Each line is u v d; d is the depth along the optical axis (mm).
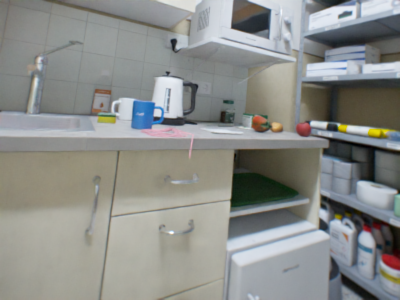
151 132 735
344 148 1651
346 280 1414
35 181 537
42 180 544
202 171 749
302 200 1029
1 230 505
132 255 635
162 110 807
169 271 683
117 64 1171
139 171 652
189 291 711
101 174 605
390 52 1682
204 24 1188
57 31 1051
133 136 631
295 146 919
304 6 1814
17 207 520
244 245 813
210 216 756
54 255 549
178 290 694
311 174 1057
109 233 609
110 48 1158
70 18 1078
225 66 1490
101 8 1110
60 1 1068
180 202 708
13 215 516
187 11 1049
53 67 1038
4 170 512
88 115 1069
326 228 1231
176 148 677
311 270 878
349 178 1433
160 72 1278
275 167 1244
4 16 962
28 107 879
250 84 1595
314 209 1023
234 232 889
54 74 1039
